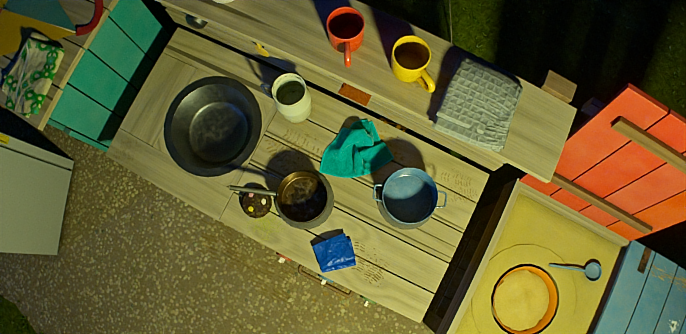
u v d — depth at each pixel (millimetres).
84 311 1904
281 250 1342
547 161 790
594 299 1451
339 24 818
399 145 1391
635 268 1384
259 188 1348
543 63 2092
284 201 1349
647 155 990
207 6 835
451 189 1373
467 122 788
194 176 1375
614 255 1473
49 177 1811
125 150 1387
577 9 2142
